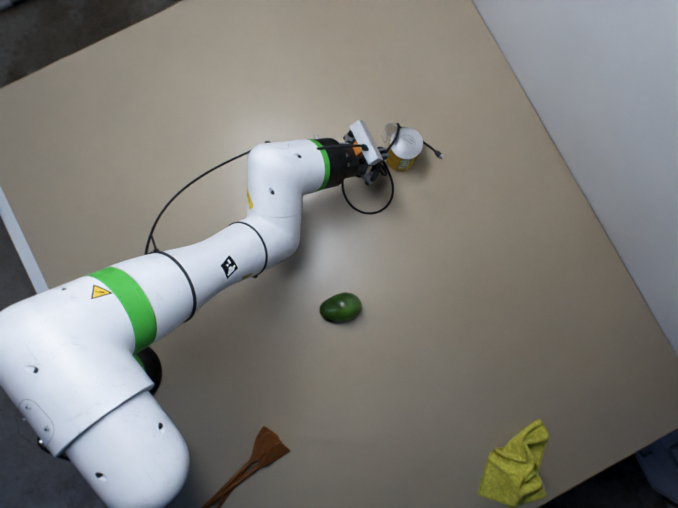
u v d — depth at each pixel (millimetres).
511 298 1081
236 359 1061
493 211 1099
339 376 1060
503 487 1037
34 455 1745
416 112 1118
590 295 1083
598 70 876
